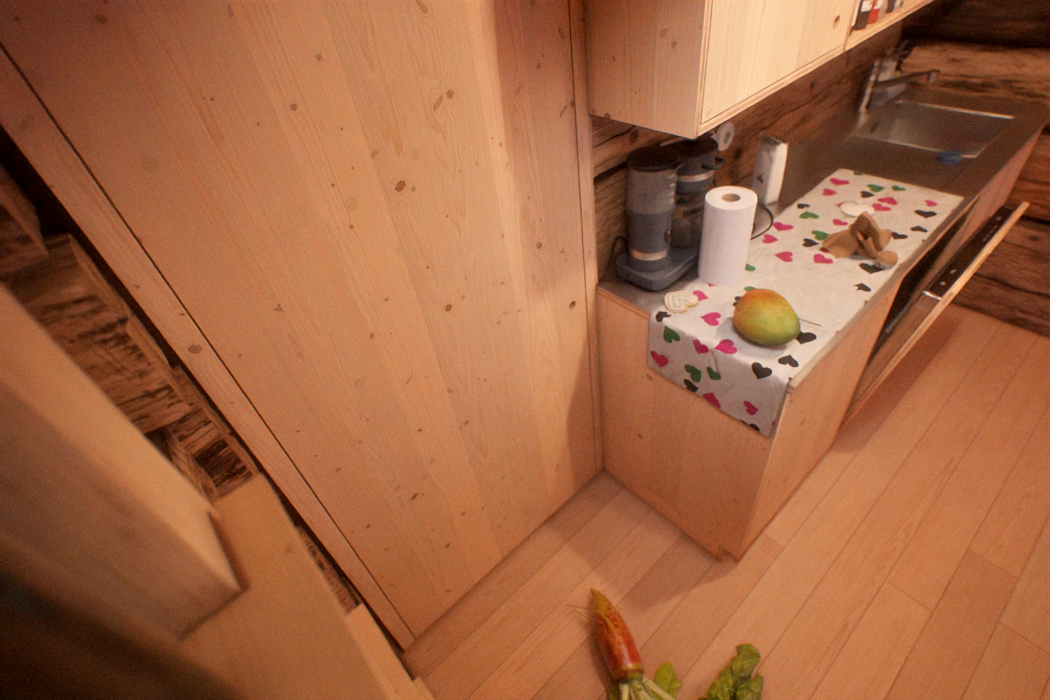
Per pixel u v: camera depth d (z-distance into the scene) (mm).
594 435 1939
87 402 347
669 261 1480
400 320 1108
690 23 919
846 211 1620
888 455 2013
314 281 941
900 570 1707
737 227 1328
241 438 1009
